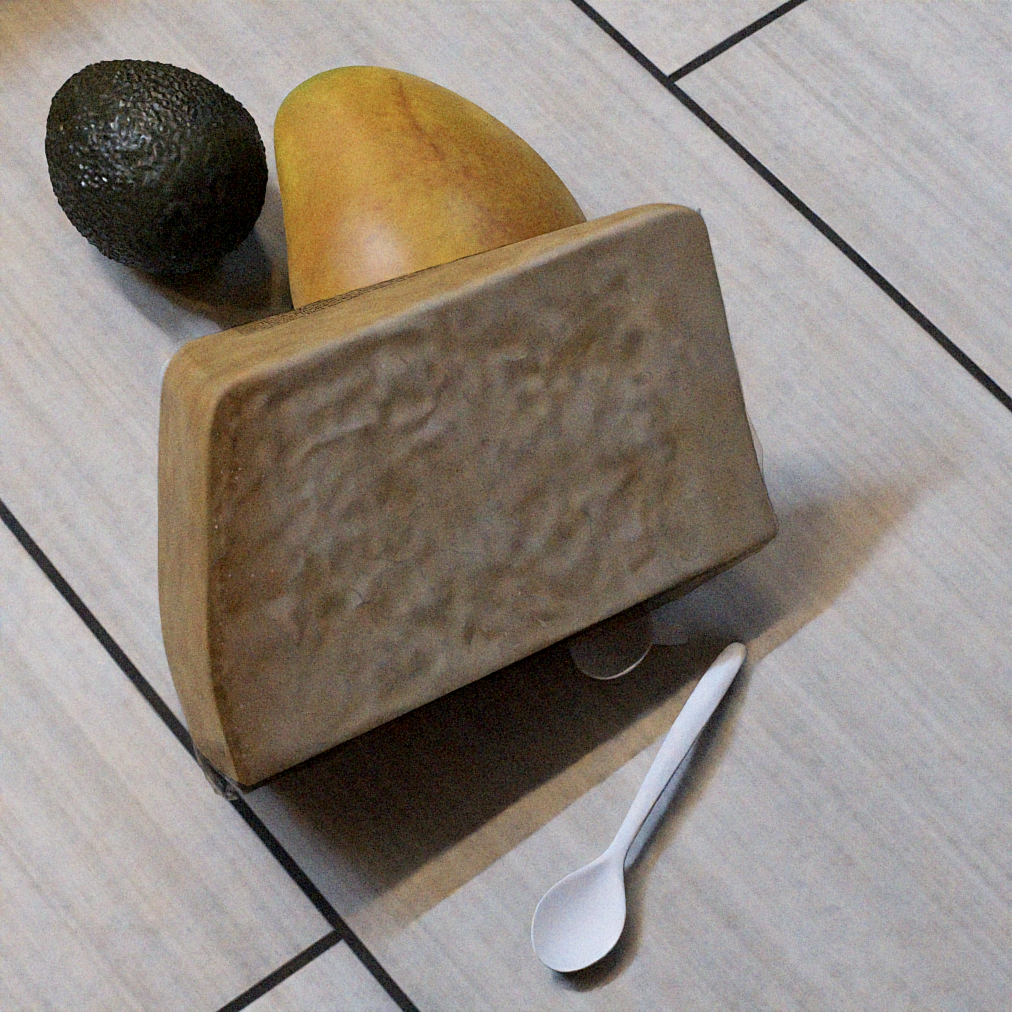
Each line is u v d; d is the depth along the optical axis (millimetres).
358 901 895
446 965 882
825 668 935
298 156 963
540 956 874
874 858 898
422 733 926
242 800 915
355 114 961
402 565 871
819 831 904
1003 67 1072
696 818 907
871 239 1030
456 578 880
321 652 861
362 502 862
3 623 952
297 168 962
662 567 913
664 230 901
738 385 919
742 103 1065
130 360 1009
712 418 916
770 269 1023
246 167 985
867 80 1070
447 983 879
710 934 885
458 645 882
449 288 871
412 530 871
